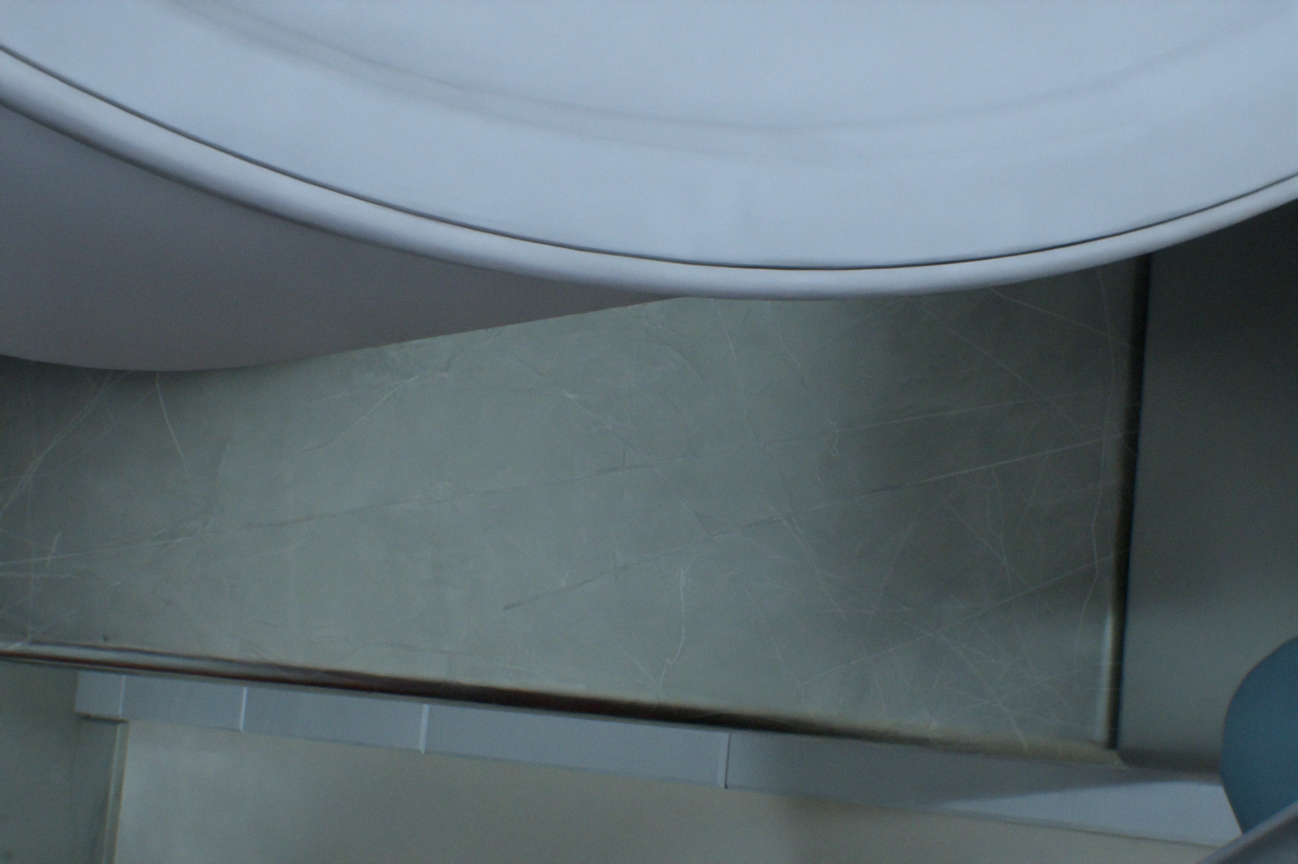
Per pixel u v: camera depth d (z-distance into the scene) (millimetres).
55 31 138
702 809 582
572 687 353
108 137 140
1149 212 163
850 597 370
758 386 367
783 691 365
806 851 534
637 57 161
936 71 169
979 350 381
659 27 162
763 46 164
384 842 785
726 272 152
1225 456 367
